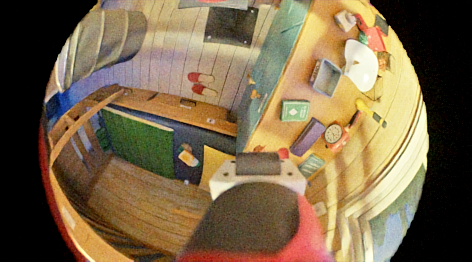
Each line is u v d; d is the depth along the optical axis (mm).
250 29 654
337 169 432
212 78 946
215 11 342
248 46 754
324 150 437
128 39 454
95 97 598
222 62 864
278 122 370
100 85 837
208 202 1296
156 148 934
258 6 504
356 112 292
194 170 1133
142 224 806
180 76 938
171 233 881
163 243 765
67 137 200
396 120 124
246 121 575
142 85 961
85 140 839
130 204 887
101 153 889
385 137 188
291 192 62
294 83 283
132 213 830
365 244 116
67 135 198
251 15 566
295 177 97
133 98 783
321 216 422
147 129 794
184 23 607
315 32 172
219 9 316
